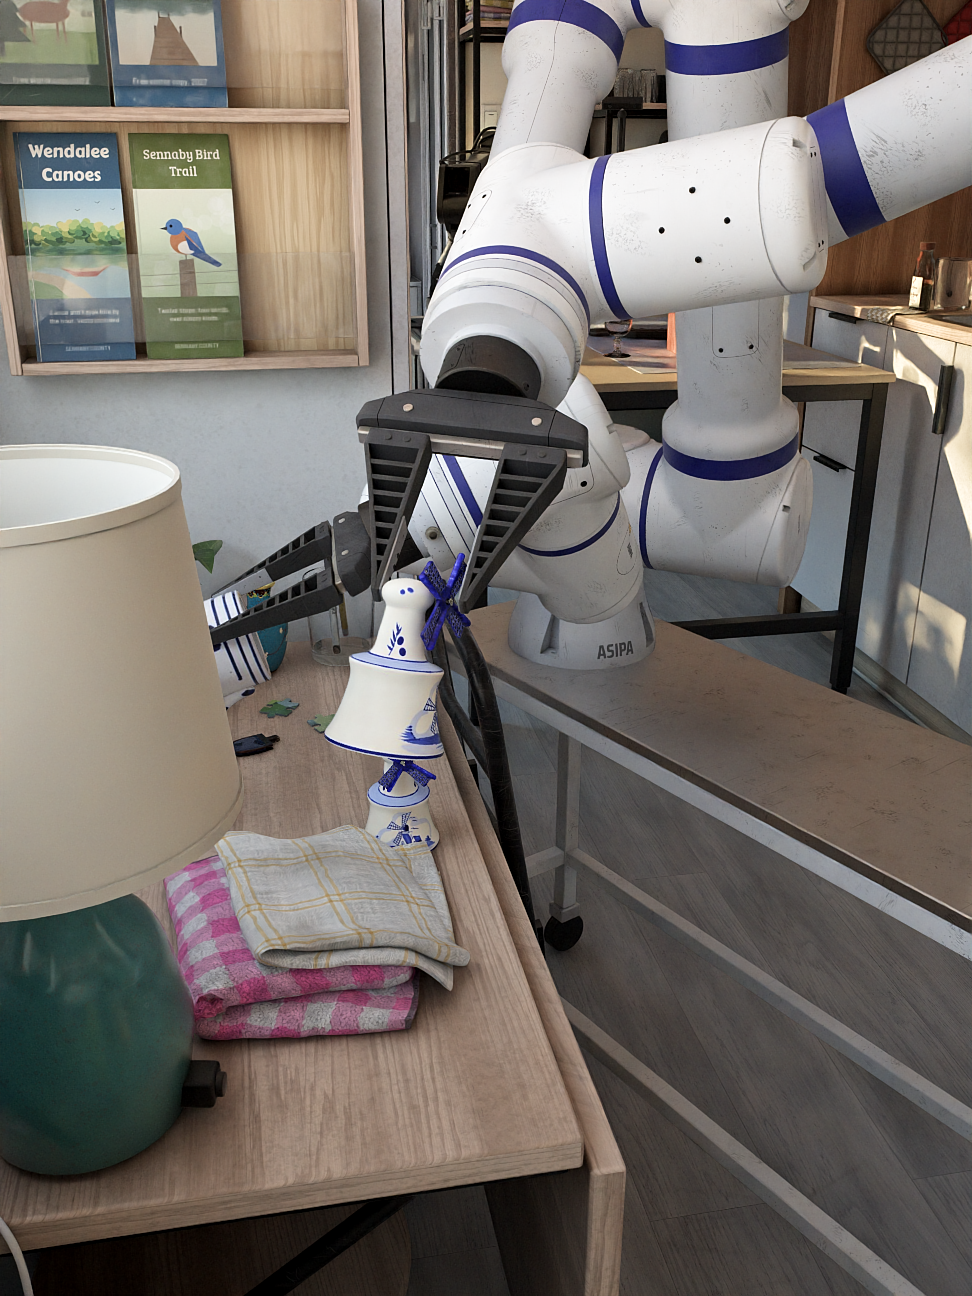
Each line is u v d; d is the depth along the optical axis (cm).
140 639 53.5
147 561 53.5
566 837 198.4
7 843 52.1
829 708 143.5
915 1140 167.5
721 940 210.6
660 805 254.8
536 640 155.8
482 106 426.8
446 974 79.5
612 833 244.2
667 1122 170.6
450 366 69.5
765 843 122.4
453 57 419.8
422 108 485.8
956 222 327.0
